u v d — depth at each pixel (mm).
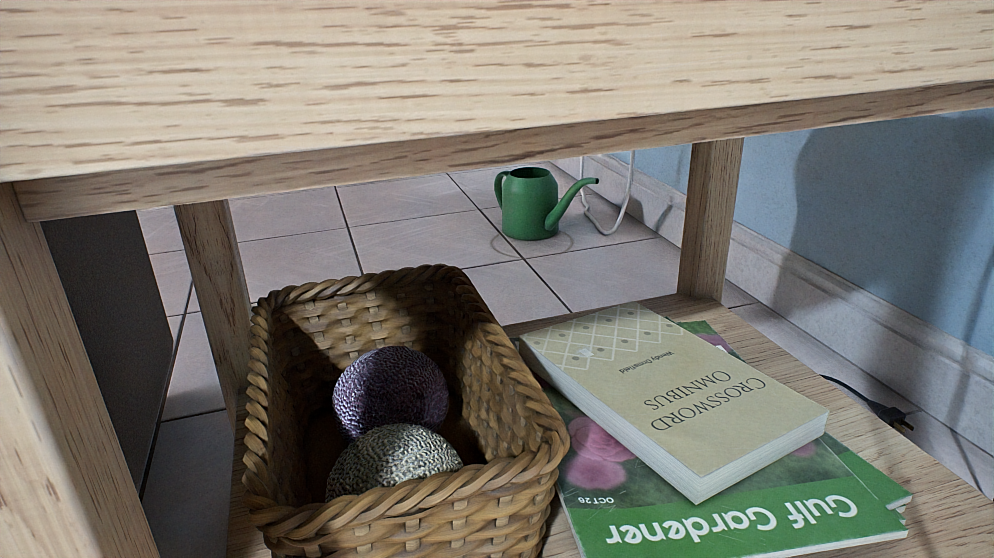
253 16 134
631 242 1328
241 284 556
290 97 143
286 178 165
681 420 453
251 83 139
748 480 434
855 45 183
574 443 467
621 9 158
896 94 215
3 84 126
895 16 183
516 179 1317
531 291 1142
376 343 546
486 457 469
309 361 533
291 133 146
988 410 732
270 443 348
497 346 422
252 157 161
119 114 134
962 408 762
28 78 127
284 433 430
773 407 468
